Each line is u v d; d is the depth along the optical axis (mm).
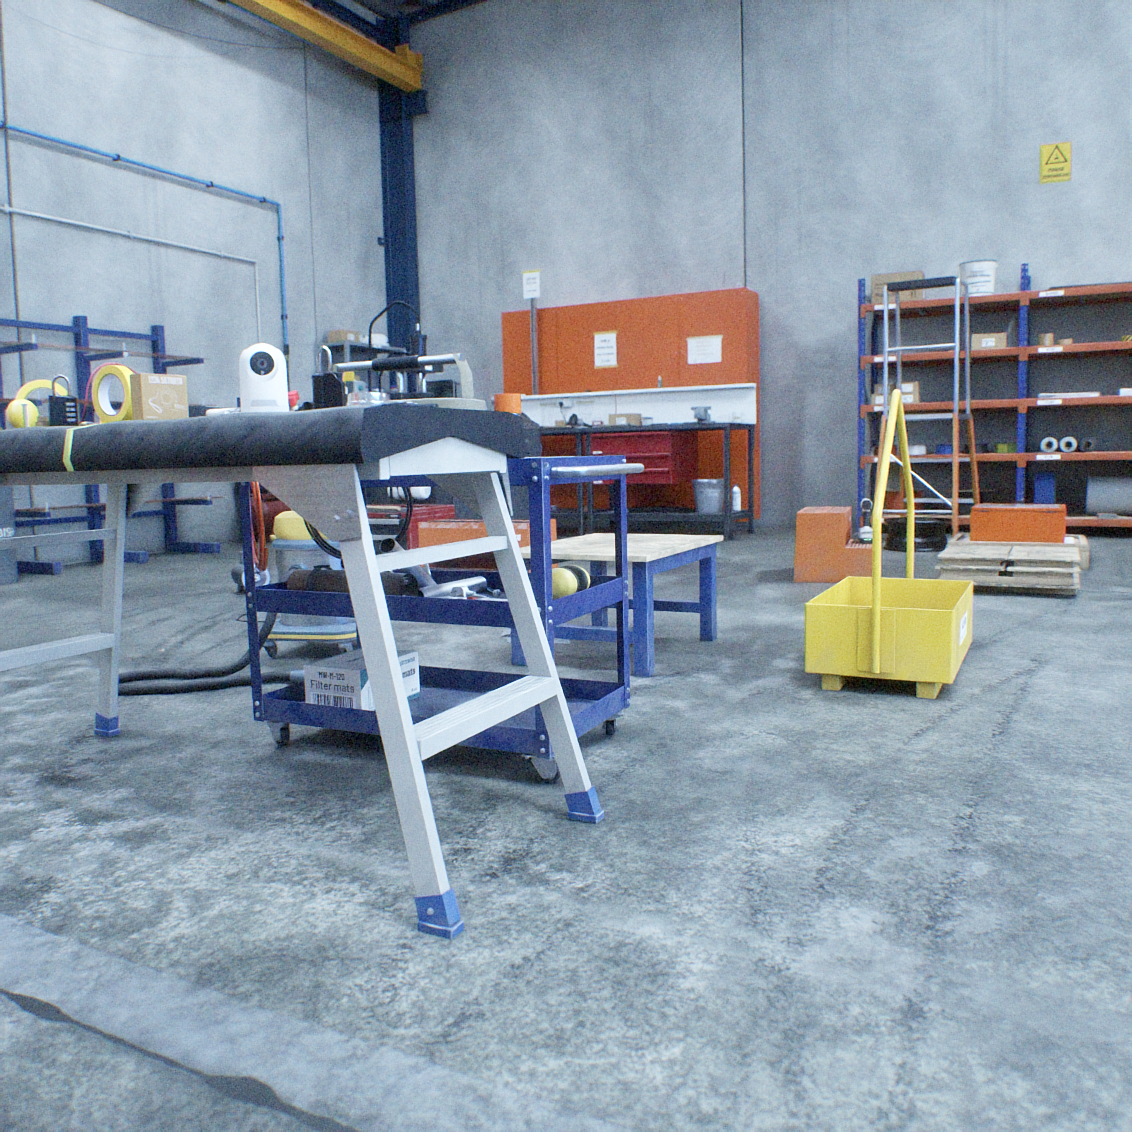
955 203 7571
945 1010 1147
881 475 2632
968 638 2968
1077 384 7317
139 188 7251
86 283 6883
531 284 8752
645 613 2914
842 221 7989
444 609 2023
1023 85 7247
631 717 2491
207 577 5787
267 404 1576
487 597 2274
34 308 6532
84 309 6878
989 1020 1123
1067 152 7162
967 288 6455
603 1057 1079
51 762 2209
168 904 1480
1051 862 1548
